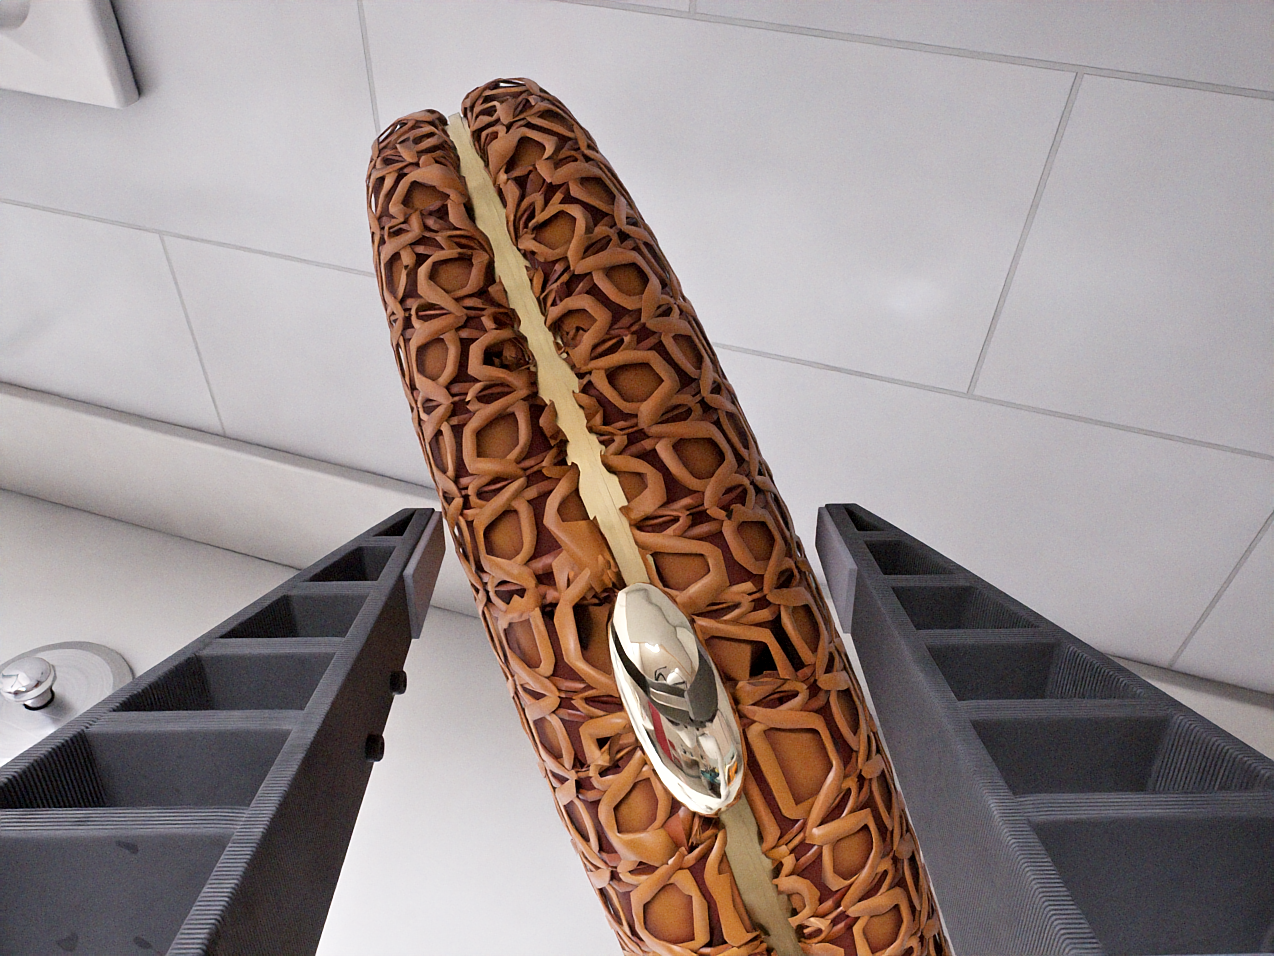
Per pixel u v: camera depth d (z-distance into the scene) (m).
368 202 0.146
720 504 0.118
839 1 0.236
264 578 0.450
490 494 0.120
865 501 0.336
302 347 0.369
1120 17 0.221
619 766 0.116
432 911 0.336
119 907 0.072
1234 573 0.310
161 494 0.448
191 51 0.299
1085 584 0.331
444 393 0.122
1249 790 0.073
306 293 0.350
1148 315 0.264
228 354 0.384
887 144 0.255
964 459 0.313
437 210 0.133
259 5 0.282
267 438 0.411
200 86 0.306
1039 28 0.227
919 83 0.243
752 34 0.247
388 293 0.132
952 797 0.079
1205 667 0.340
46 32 0.297
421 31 0.273
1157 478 0.296
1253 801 0.072
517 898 0.341
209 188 0.332
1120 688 0.088
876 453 0.322
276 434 0.407
